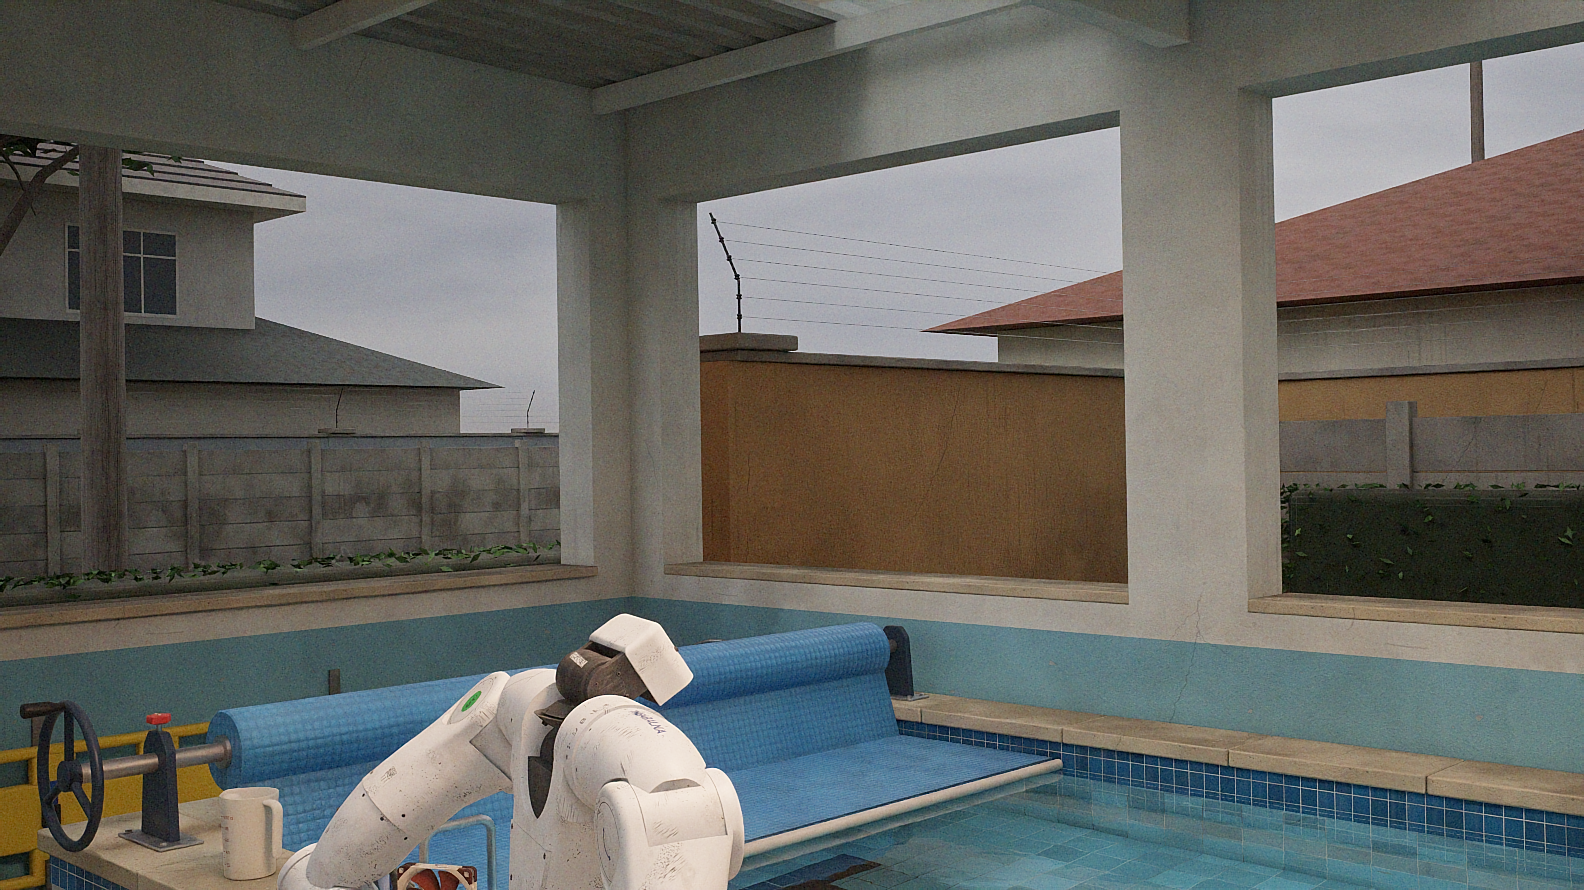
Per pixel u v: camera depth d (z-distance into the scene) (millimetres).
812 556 7146
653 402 6379
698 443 6494
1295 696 4442
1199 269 4648
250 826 3112
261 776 3553
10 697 4701
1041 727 4720
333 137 5520
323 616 5456
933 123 5352
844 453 7319
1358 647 4312
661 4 5238
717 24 5468
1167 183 4721
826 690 4938
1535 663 3987
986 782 4396
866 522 7423
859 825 4012
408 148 5741
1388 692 4254
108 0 4954
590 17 5386
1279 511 4700
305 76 5446
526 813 1492
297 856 1682
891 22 5253
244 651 5243
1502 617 4041
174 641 5070
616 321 6445
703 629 6175
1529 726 3998
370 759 3761
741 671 4639
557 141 6241
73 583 6367
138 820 3652
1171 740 4428
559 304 6485
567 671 1501
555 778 1411
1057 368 8557
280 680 5335
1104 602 4883
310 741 3623
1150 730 4589
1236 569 4568
